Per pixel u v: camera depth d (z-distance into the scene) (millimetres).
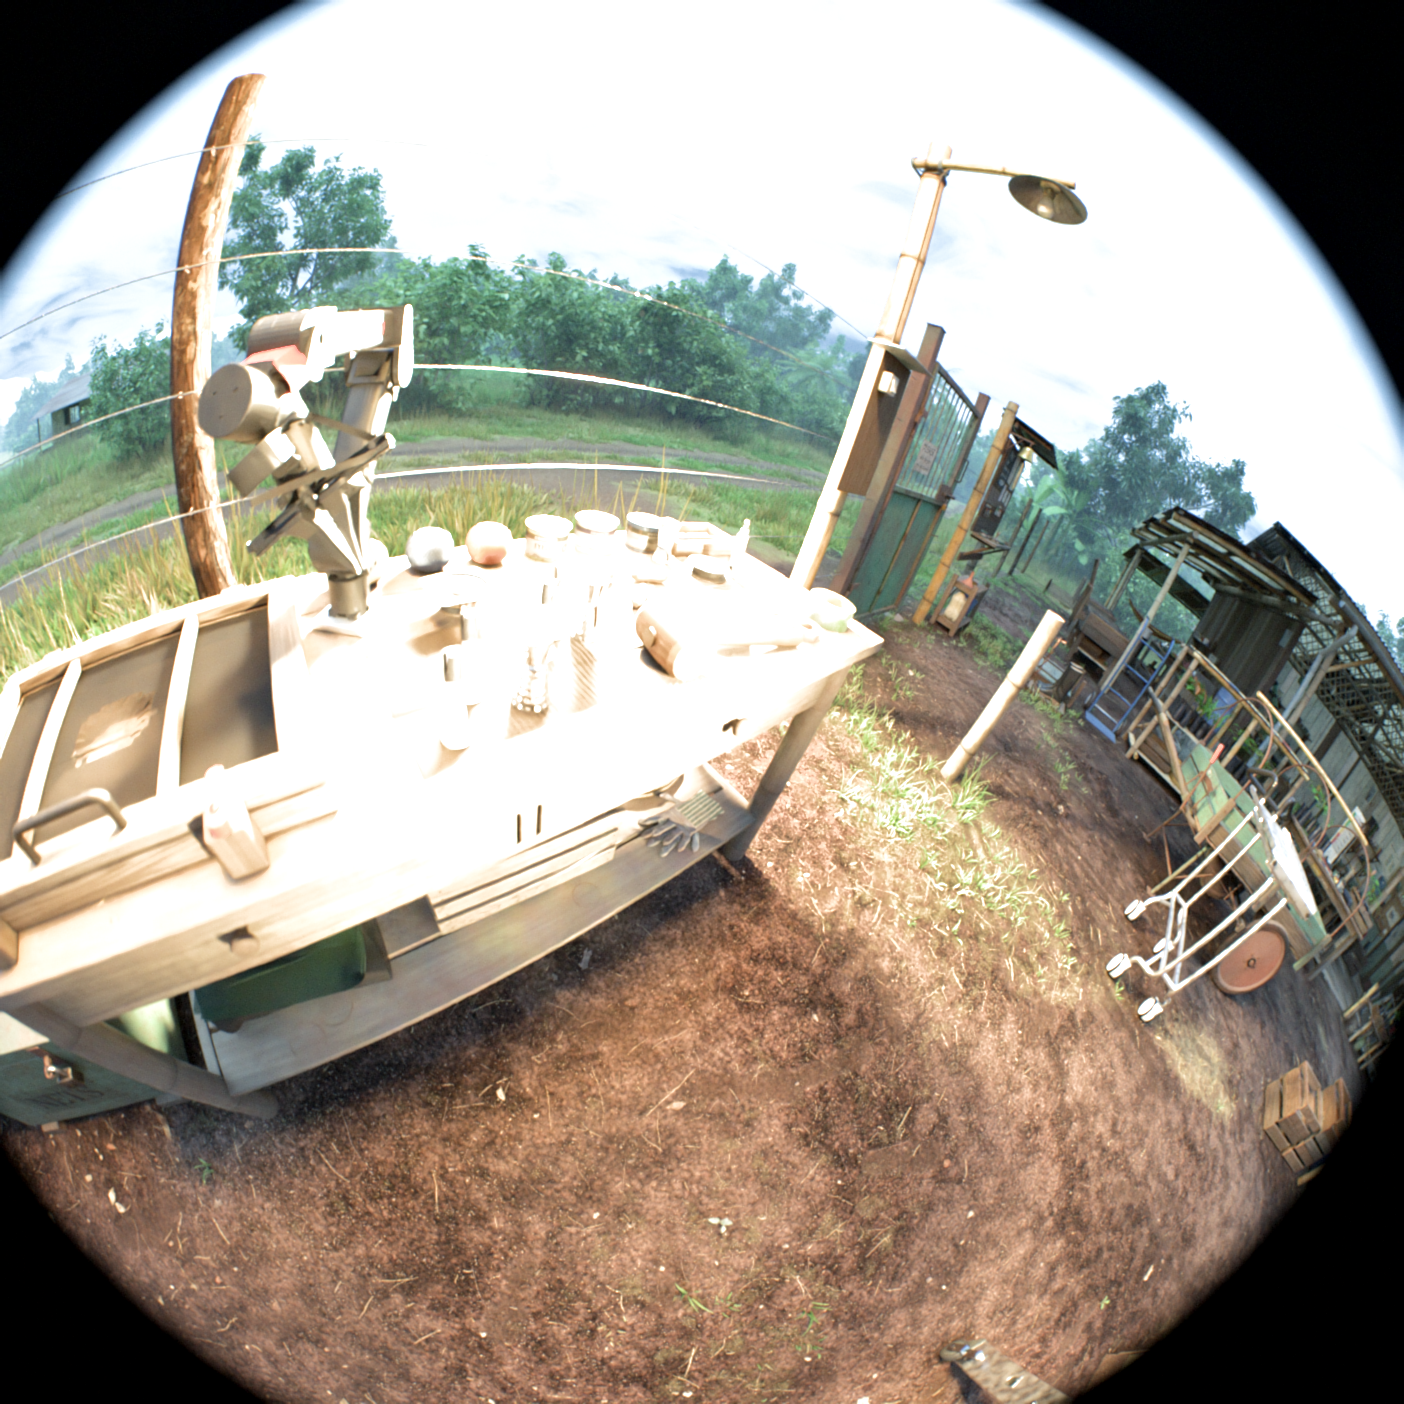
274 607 463
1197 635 4753
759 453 11529
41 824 128
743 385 10829
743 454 10606
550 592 545
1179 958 865
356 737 422
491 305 6345
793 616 906
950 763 1956
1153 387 8289
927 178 732
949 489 2785
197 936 228
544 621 570
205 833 235
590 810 631
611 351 9102
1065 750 2619
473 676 491
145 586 1585
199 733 319
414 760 423
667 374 9871
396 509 3134
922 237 895
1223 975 1066
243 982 499
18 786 156
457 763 435
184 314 304
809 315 35465
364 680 487
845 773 1840
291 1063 498
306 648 501
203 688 359
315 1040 552
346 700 456
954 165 622
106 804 181
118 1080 262
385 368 433
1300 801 2456
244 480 222
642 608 641
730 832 1196
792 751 1101
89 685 287
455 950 788
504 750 465
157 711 313
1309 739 2257
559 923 897
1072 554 17024
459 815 391
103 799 178
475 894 774
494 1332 297
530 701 508
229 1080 411
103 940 162
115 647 330
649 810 1193
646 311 8787
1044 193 489
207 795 244
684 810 1178
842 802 1701
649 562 946
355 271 7016
